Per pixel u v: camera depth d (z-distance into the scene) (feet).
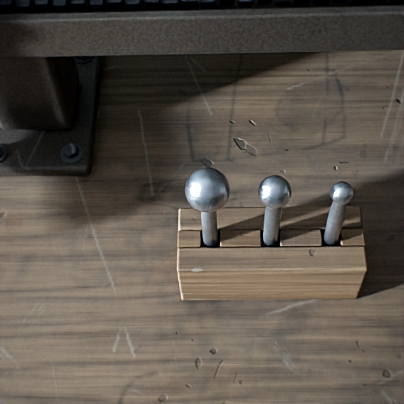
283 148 1.900
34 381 1.612
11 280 1.739
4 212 1.835
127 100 2.001
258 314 1.670
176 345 1.640
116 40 1.582
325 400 1.565
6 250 1.780
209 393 1.582
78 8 1.640
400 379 1.581
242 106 1.975
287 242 1.579
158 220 1.806
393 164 1.861
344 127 1.926
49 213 1.828
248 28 1.547
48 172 1.859
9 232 1.805
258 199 1.825
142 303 1.695
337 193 1.405
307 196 1.823
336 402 1.562
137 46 1.598
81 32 1.562
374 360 1.605
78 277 1.736
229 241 1.586
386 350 1.615
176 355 1.629
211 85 2.016
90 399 1.586
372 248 1.743
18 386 1.607
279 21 1.528
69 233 1.797
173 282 1.719
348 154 1.882
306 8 1.522
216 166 1.880
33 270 1.750
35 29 1.556
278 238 1.634
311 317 1.661
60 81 1.757
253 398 1.573
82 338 1.658
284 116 1.952
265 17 1.520
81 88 1.978
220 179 1.388
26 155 1.873
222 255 1.568
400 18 1.517
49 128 1.890
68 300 1.707
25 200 1.851
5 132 1.913
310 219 1.604
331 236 1.547
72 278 1.735
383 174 1.847
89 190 1.858
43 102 1.797
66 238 1.790
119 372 1.614
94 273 1.739
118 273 1.737
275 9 1.524
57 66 1.727
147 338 1.652
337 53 2.056
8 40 1.586
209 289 1.635
